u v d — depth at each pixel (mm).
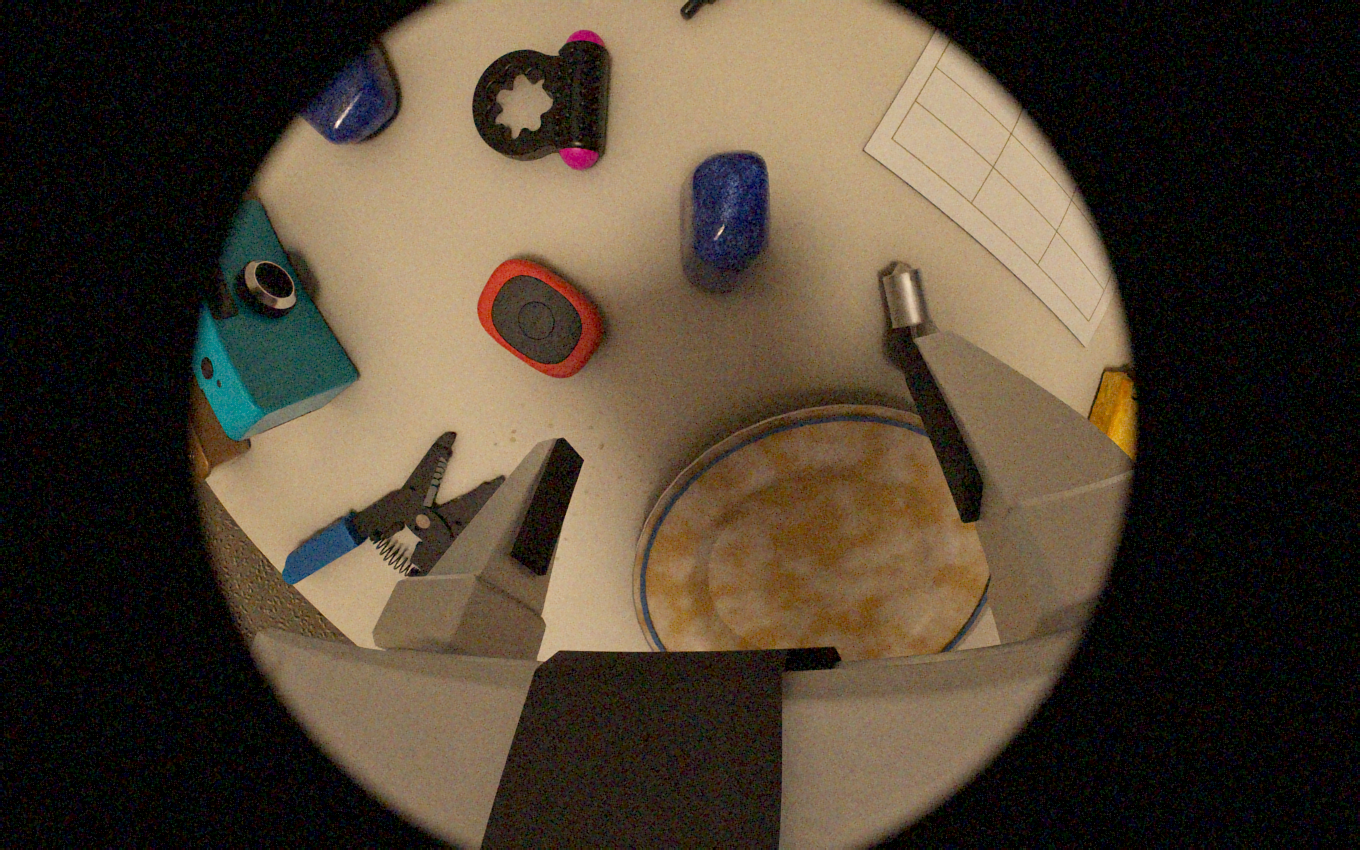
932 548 201
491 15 143
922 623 210
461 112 157
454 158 163
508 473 209
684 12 137
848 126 152
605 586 228
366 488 217
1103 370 174
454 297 182
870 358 181
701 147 158
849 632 224
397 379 196
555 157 162
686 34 144
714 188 112
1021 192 153
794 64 146
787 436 177
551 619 238
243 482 223
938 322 174
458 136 160
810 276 172
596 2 141
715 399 191
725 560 212
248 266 147
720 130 156
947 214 159
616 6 142
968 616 203
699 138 157
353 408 202
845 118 151
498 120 158
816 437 177
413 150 162
